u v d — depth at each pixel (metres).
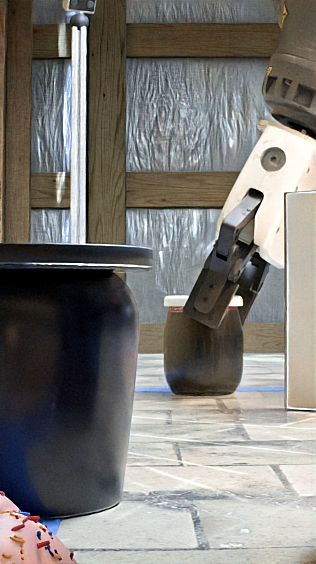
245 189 0.805
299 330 0.724
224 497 0.407
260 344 4.068
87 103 4.106
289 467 0.479
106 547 0.324
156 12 4.134
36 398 0.358
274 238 0.803
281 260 0.850
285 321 0.731
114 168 3.942
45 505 0.363
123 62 3.950
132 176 4.082
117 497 0.390
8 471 0.359
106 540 0.333
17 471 0.359
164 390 0.887
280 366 1.193
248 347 4.068
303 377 0.722
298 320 0.725
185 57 4.120
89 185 3.941
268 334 4.069
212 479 0.449
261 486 0.430
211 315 0.813
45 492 0.362
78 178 1.440
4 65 3.080
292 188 0.798
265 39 4.093
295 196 0.728
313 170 0.820
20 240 3.677
